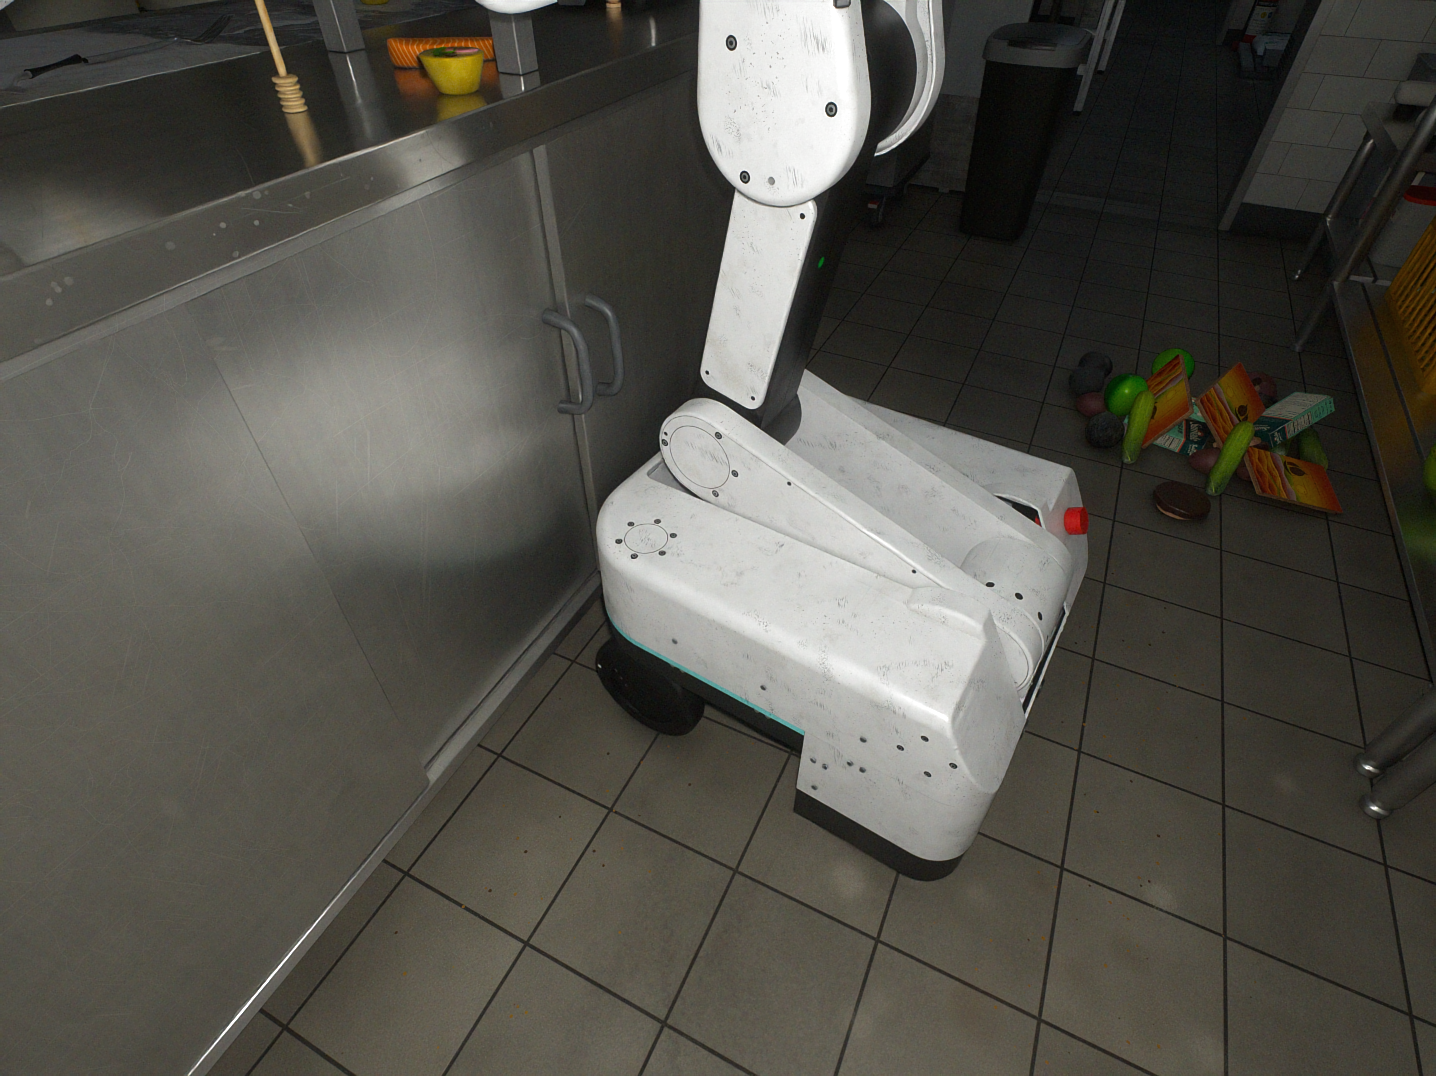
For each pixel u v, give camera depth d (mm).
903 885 999
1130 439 1672
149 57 807
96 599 514
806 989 908
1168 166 3267
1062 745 1156
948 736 755
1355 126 2401
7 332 408
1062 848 1037
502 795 1092
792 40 593
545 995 902
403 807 910
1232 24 5196
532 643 1115
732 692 934
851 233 2686
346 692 761
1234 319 2207
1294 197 2579
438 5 1076
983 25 2622
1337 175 2494
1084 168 3242
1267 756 1144
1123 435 1704
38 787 517
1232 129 3703
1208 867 1019
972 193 2586
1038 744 1158
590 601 1194
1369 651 1294
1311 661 1278
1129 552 1474
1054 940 950
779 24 591
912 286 2363
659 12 1043
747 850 1033
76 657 513
